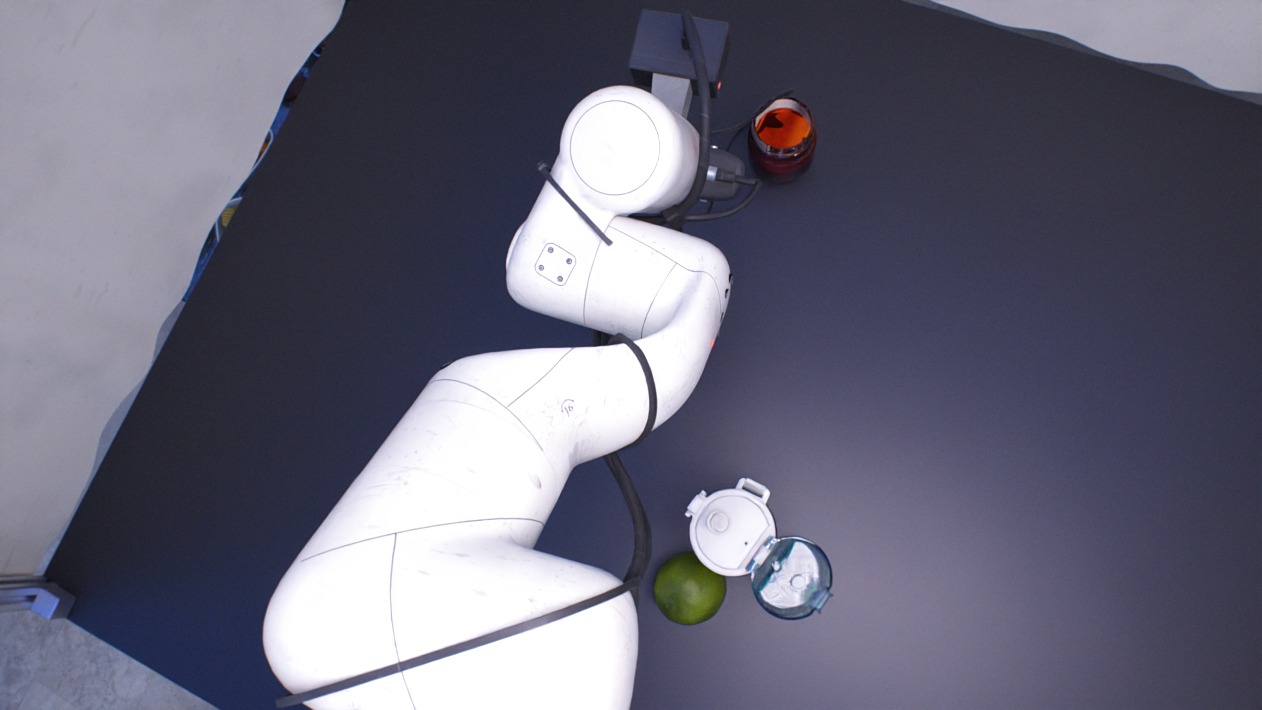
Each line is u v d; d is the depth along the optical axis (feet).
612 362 1.293
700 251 1.547
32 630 5.709
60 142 2.547
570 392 1.254
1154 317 2.722
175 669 2.887
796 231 2.958
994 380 2.745
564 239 1.546
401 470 1.060
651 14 1.877
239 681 2.846
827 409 2.796
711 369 2.882
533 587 0.934
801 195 2.987
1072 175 2.871
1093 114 2.912
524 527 1.117
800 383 2.829
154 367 3.177
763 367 2.859
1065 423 2.683
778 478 2.765
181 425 3.104
